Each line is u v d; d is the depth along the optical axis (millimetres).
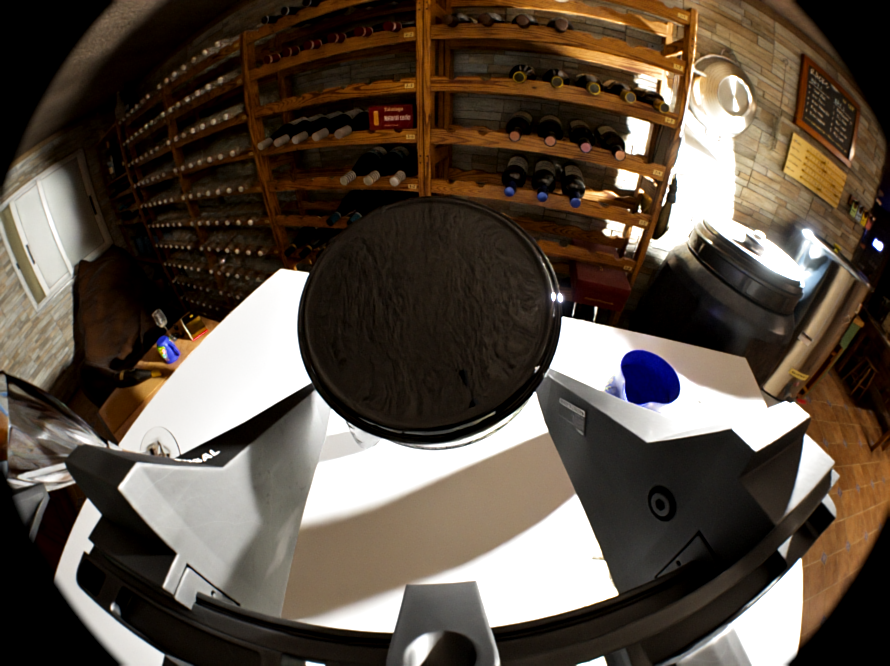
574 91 590
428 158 822
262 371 480
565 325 589
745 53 398
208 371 469
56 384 976
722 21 361
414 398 78
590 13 516
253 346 525
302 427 79
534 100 826
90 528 174
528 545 294
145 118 1087
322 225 1088
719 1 307
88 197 1086
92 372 1046
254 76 700
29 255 621
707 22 397
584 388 82
